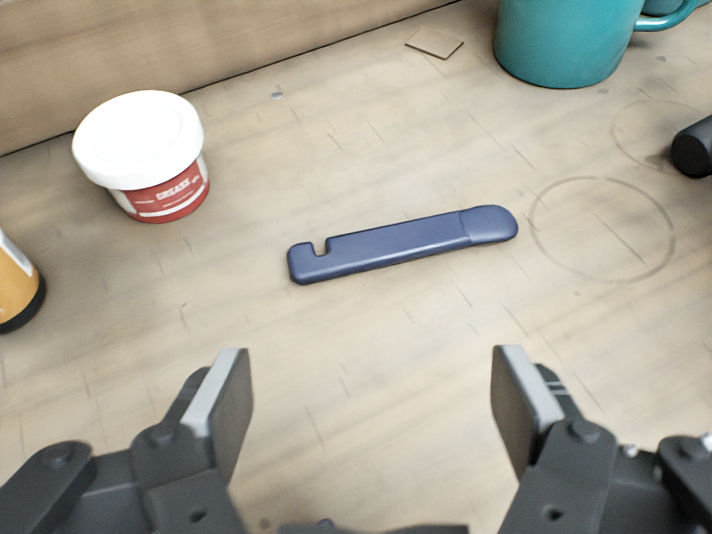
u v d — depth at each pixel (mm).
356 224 287
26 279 255
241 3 327
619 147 306
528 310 252
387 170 308
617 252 267
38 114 323
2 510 92
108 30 305
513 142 314
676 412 222
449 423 225
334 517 208
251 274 273
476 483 211
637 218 278
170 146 262
